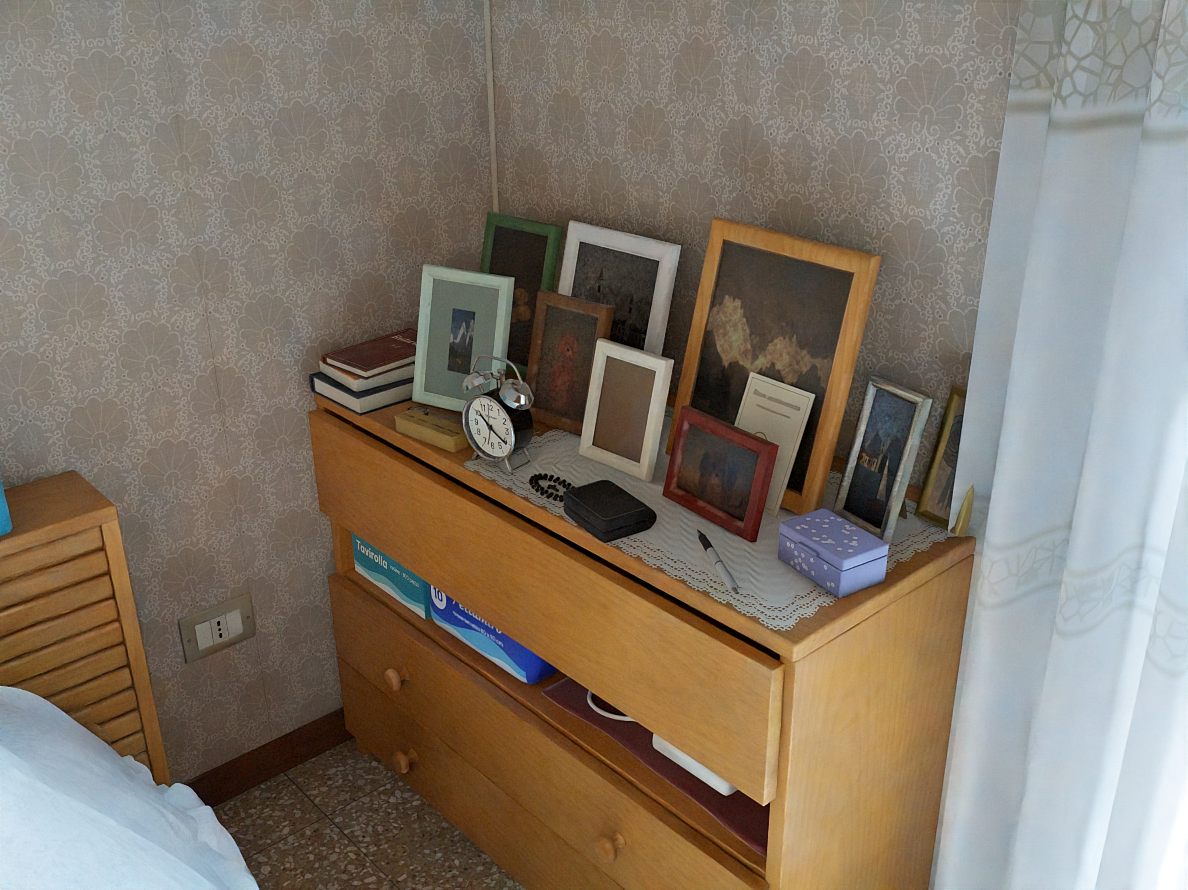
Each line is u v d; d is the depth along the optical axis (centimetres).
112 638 154.7
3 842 102.2
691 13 151.5
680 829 134.8
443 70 179.9
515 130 185.2
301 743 200.3
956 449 132.5
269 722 195.3
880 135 135.5
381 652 180.4
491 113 187.2
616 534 131.6
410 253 186.0
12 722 128.5
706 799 138.0
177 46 152.2
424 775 181.4
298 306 175.5
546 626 142.6
